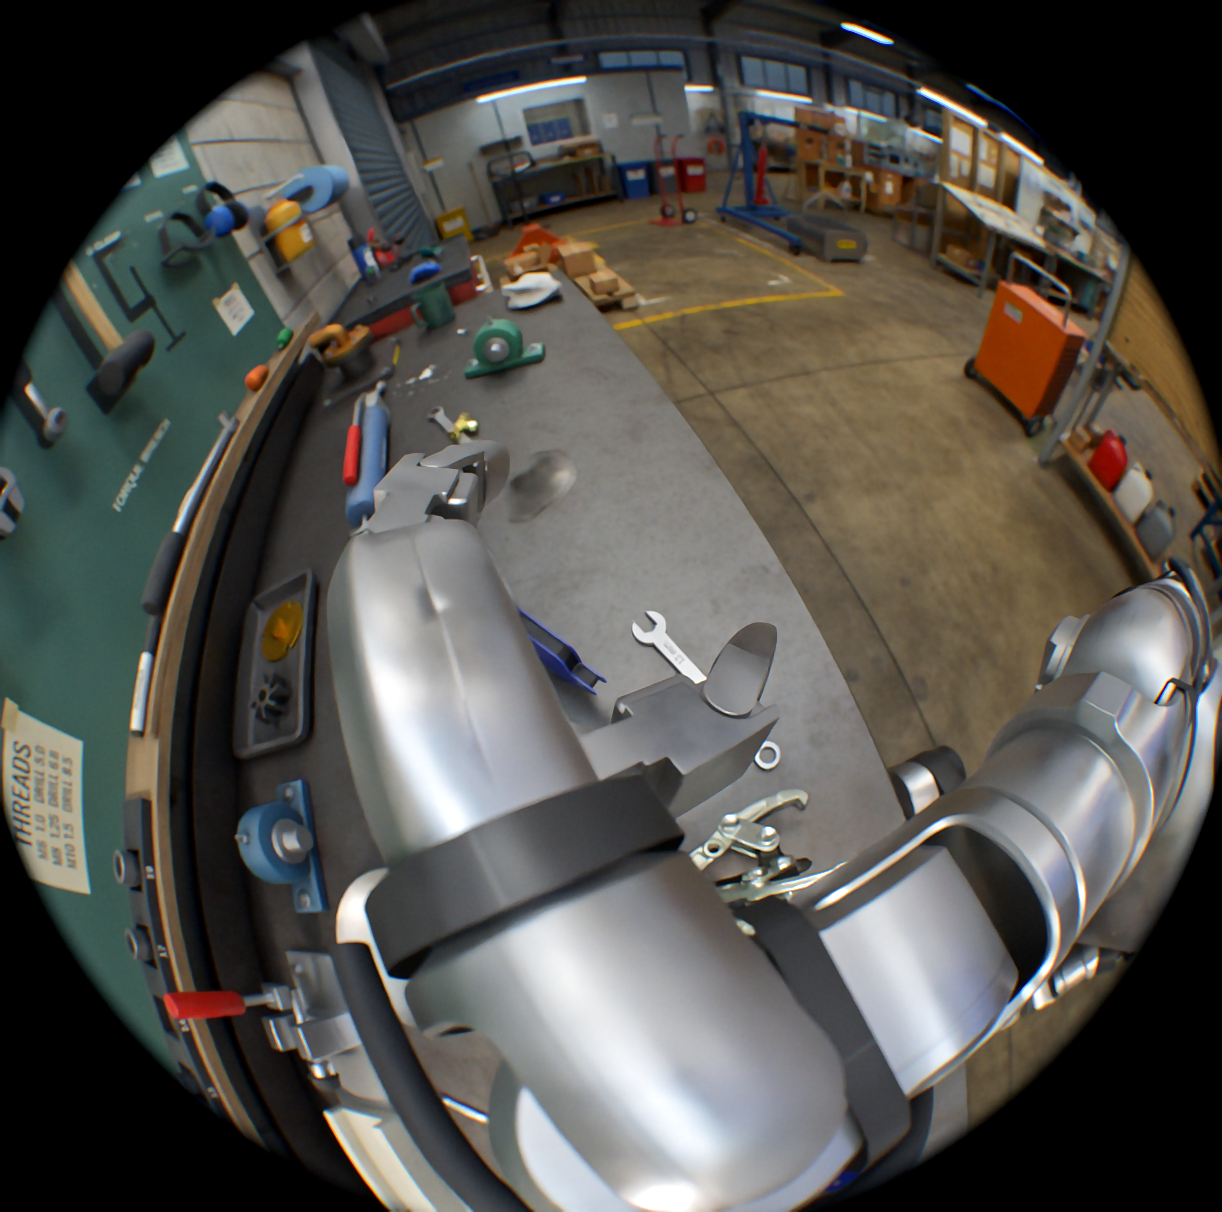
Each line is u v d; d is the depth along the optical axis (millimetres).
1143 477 773
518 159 4094
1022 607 1141
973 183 1790
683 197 4590
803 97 4458
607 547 442
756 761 314
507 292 778
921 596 1259
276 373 570
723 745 92
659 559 425
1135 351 513
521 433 559
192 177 244
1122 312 476
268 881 268
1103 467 1021
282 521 592
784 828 291
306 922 294
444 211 4510
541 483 502
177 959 139
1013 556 1240
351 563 74
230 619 463
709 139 5782
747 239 3153
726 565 409
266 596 483
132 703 266
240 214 407
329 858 328
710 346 2124
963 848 68
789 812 296
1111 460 952
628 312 2474
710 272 2715
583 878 52
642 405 546
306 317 878
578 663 327
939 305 2273
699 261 2874
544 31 2886
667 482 471
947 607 1219
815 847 279
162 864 183
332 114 716
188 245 287
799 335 2101
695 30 3003
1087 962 114
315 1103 166
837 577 1354
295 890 297
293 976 252
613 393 569
